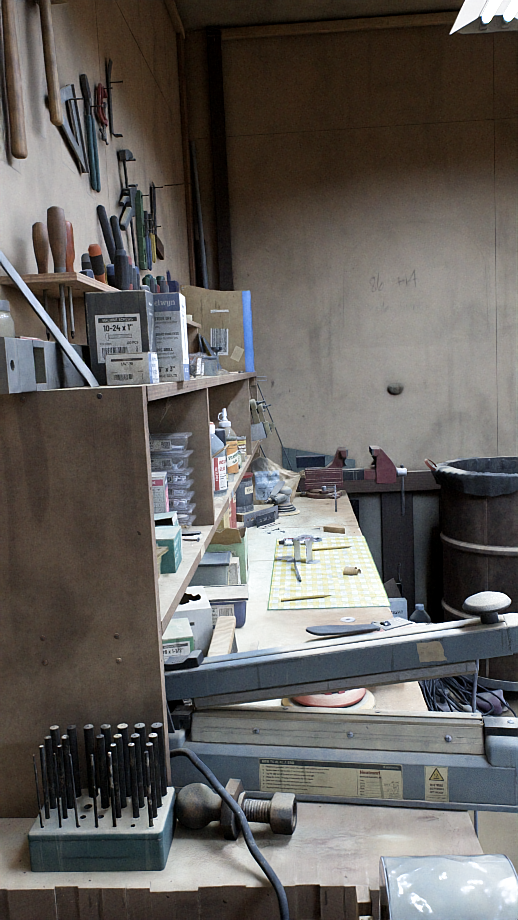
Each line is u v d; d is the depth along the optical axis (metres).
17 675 0.933
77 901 0.828
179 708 1.009
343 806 0.948
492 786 0.916
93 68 1.881
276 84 3.430
